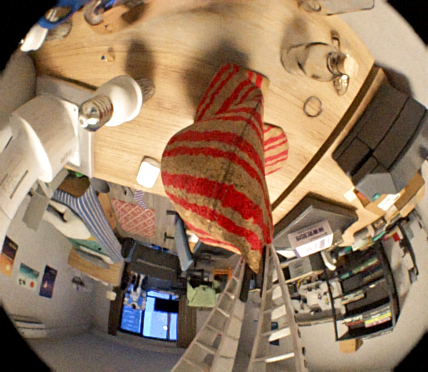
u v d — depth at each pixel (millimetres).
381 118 117
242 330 2922
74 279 1728
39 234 937
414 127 63
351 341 568
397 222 546
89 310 2004
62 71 83
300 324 1496
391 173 108
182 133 96
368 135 143
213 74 140
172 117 178
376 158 131
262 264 71
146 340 2320
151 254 2330
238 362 1869
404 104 71
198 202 72
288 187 302
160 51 113
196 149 80
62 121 115
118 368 721
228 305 59
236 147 74
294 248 316
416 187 177
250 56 123
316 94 149
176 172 86
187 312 3360
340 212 307
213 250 1534
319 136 195
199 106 154
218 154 73
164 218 1801
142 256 2195
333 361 639
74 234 988
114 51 98
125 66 118
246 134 79
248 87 111
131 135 191
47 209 721
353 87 127
